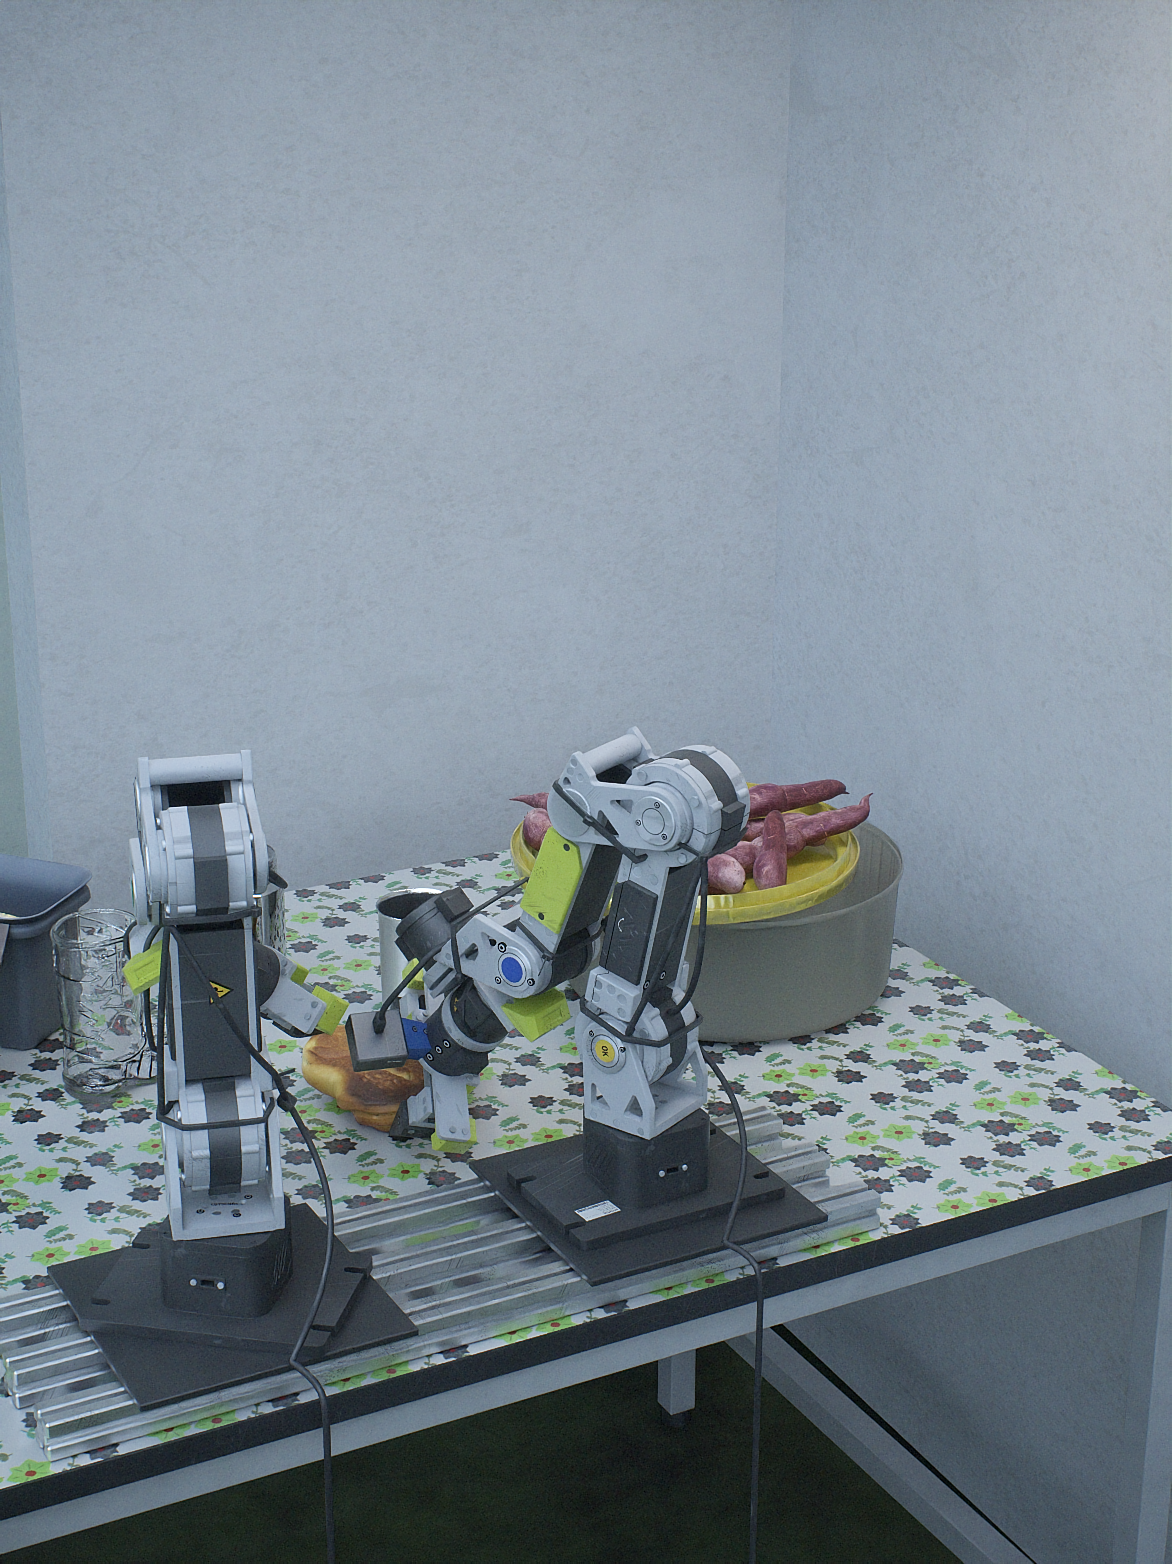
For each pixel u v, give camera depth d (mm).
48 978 2372
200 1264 1862
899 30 2610
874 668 2831
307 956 2568
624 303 2799
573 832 1957
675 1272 1996
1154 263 2316
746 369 2891
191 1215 1873
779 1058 2365
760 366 2898
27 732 2717
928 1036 2409
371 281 2663
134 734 2700
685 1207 2021
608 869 2013
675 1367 3116
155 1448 1805
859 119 2697
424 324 2703
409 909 2439
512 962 2028
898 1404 3026
